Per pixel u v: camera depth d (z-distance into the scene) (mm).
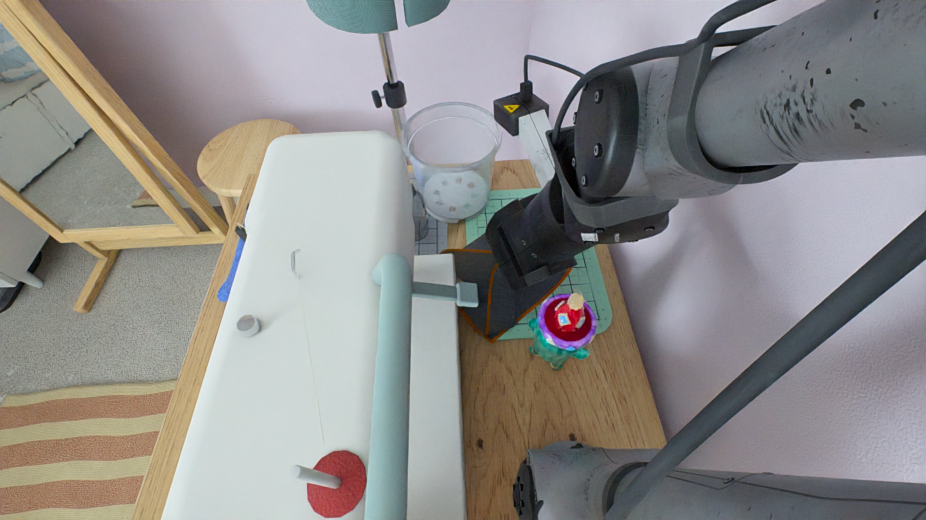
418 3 593
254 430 188
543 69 989
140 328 1331
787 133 102
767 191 294
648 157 176
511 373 471
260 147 1144
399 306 183
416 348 410
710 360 374
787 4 267
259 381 201
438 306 435
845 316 59
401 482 147
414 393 385
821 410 259
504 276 470
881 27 74
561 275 534
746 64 112
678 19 395
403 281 191
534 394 457
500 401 454
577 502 274
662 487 172
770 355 67
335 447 183
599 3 599
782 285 285
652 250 476
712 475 150
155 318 1350
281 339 213
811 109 92
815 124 93
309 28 1079
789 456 287
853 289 58
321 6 598
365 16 584
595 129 188
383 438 152
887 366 217
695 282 391
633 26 493
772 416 301
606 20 576
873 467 227
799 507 100
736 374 339
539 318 374
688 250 400
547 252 355
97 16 1028
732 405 73
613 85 178
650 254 482
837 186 239
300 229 253
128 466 1099
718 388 365
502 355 483
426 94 1263
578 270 542
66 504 1053
